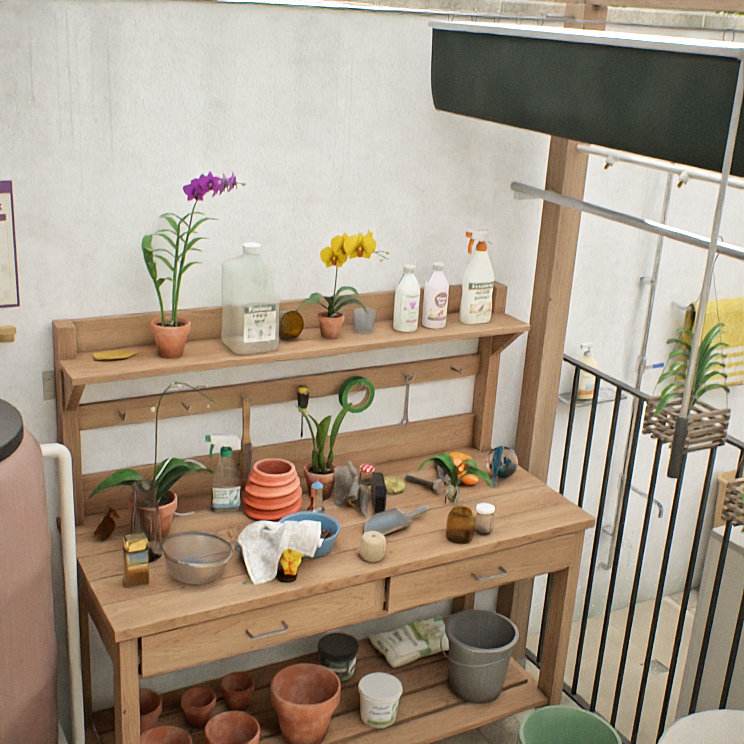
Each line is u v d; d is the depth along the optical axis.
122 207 2.642
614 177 3.412
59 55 2.448
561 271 3.166
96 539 2.732
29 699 2.359
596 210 2.736
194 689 3.044
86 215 2.604
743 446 2.724
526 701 3.219
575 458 3.765
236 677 3.127
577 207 2.803
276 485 2.839
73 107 2.502
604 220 3.453
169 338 2.651
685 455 2.928
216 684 3.206
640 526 4.073
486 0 2.938
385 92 2.899
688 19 3.320
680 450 2.147
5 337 2.596
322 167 2.880
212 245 2.797
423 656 3.408
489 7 2.950
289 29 2.702
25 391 2.678
